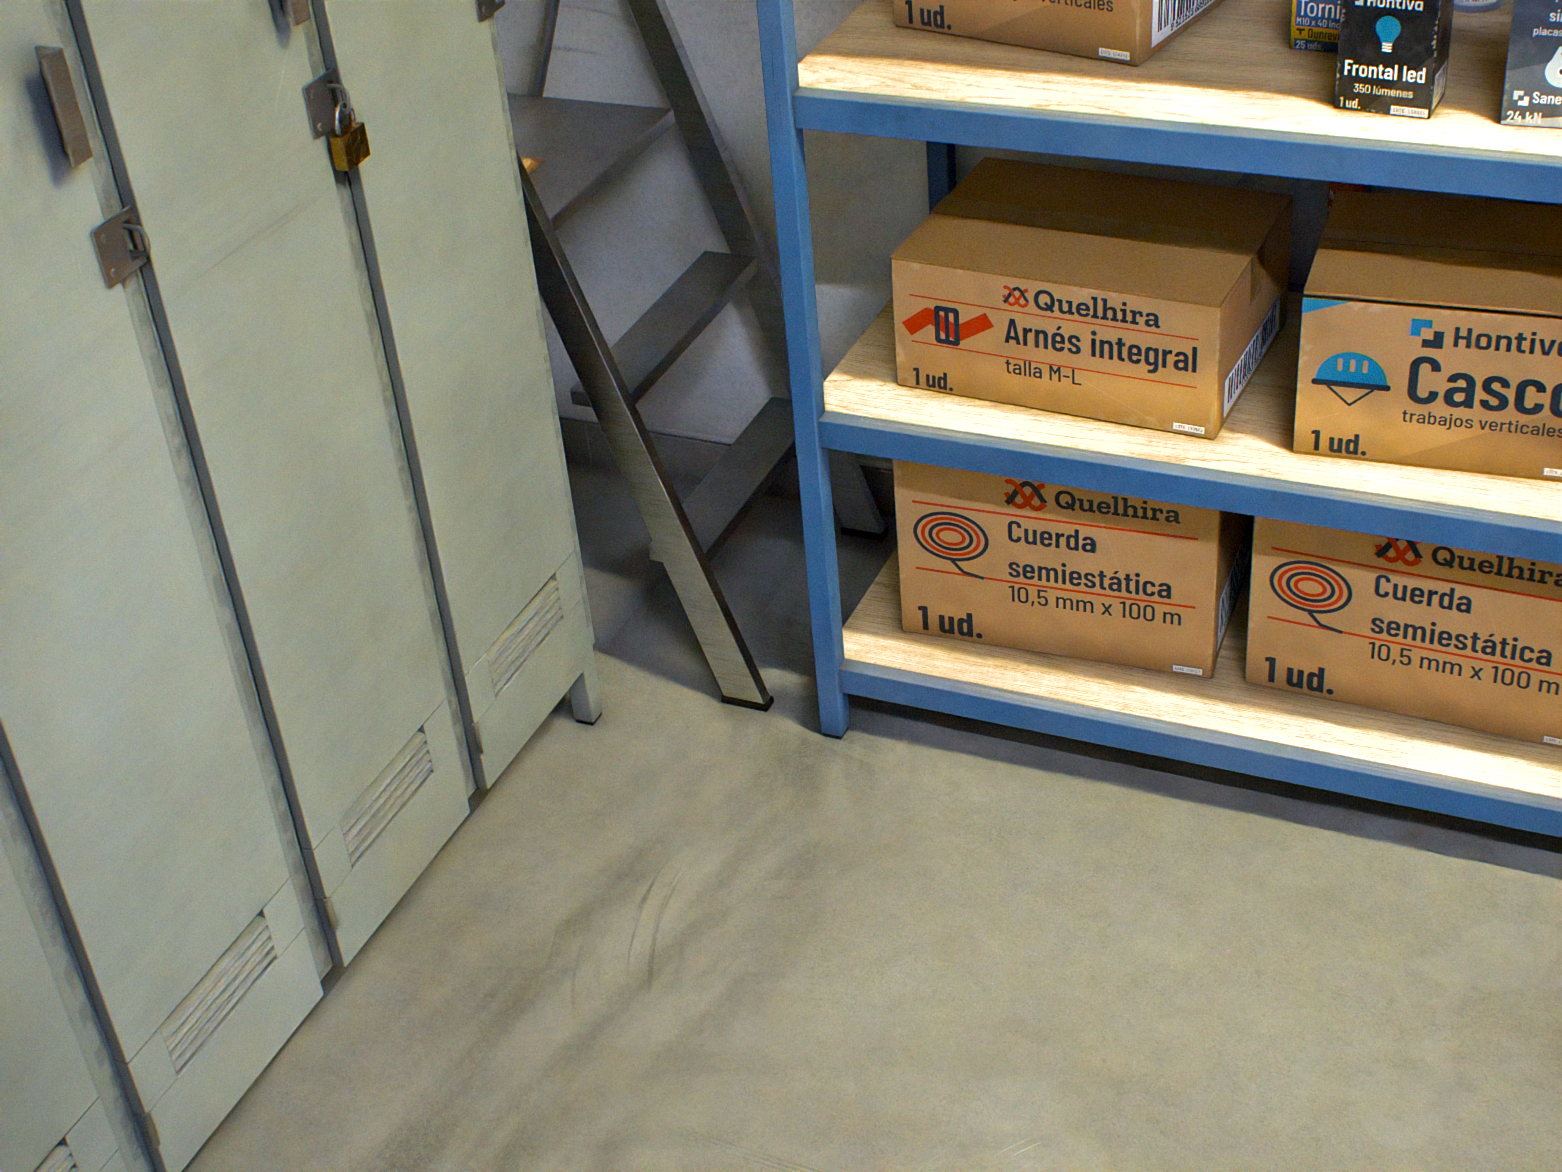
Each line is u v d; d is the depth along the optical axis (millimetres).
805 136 2896
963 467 2461
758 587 3072
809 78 2313
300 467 2095
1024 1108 2253
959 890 2530
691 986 2436
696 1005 2411
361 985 2478
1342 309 2252
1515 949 2383
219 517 1997
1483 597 2413
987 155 2802
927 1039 2342
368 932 2360
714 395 3209
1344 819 2578
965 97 2237
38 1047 1883
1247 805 2612
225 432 1978
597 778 2751
